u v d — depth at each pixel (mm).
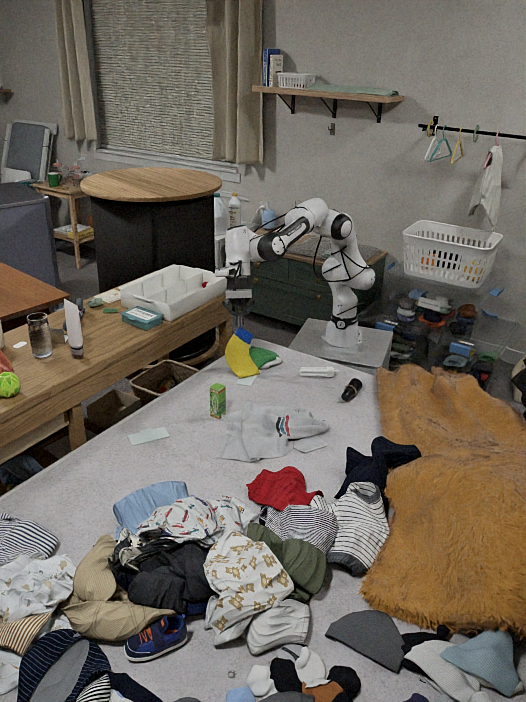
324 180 3848
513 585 1192
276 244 2123
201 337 3354
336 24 3433
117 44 4416
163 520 1403
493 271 3470
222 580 1271
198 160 4383
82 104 4541
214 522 1495
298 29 3567
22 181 4796
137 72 4392
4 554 1421
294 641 1238
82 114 4666
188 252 3072
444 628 1261
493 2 2960
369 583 1353
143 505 1570
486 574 1226
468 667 1175
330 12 3425
